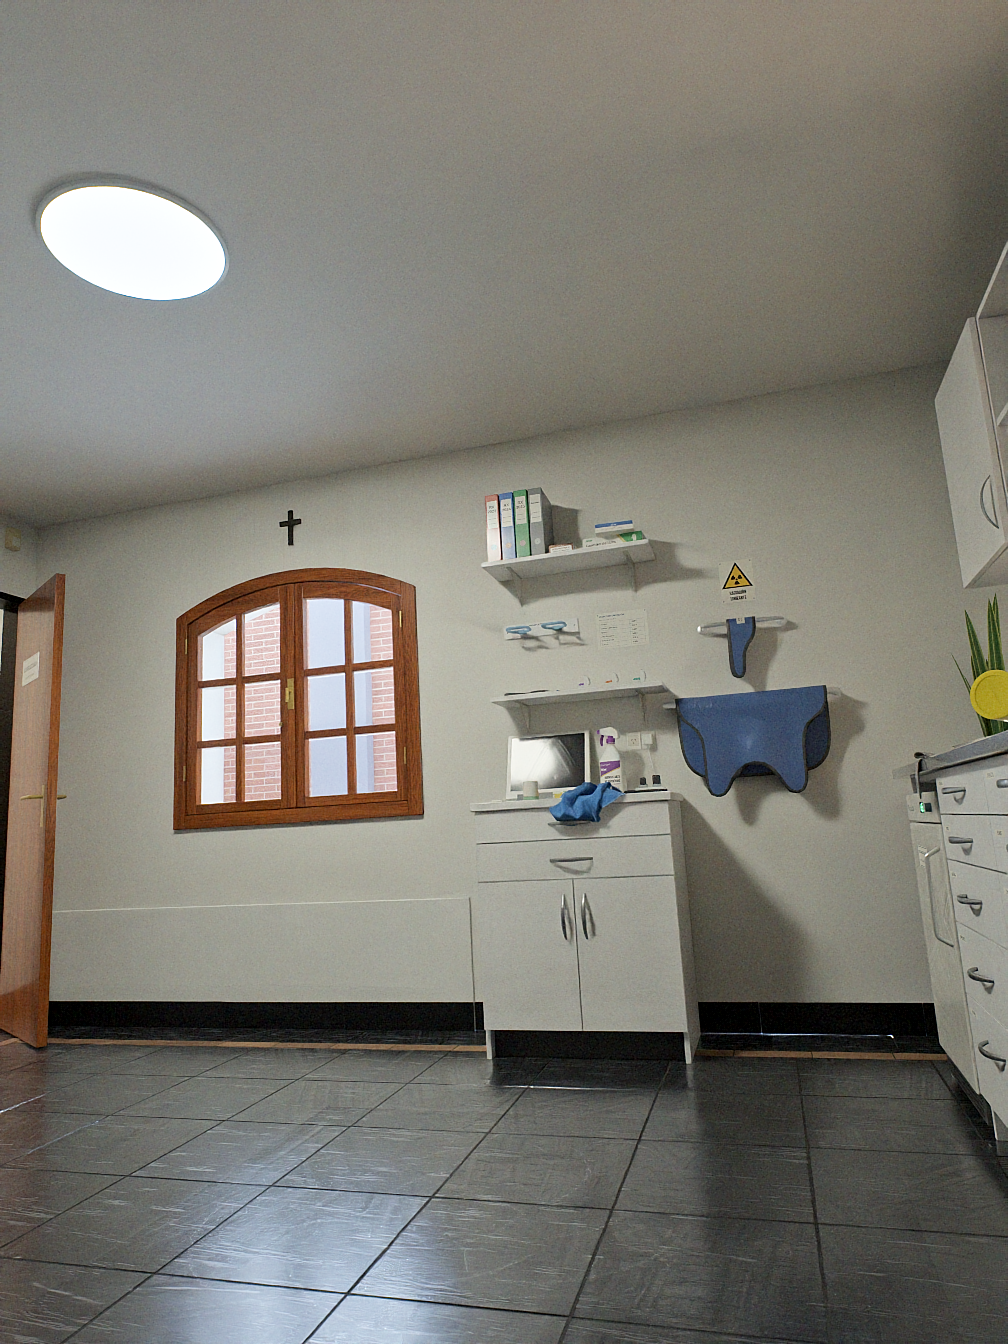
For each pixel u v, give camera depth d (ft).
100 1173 6.961
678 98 6.662
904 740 10.282
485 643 12.021
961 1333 4.237
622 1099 8.088
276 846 12.459
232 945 12.362
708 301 9.309
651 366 10.579
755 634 10.978
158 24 5.829
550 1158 6.751
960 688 10.195
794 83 6.584
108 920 13.026
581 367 10.512
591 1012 9.444
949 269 8.984
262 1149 7.300
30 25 5.786
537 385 10.883
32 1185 6.788
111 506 13.970
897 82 6.627
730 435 11.480
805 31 6.150
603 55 6.252
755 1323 4.416
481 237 8.104
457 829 11.712
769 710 10.448
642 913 9.454
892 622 10.528
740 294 9.216
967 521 8.473
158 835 13.061
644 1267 5.028
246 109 6.544
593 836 9.740
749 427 11.423
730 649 10.778
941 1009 7.936
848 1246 5.140
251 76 6.264
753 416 11.431
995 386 7.543
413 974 11.523
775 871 10.466
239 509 13.574
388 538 12.725
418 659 12.278
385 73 6.301
